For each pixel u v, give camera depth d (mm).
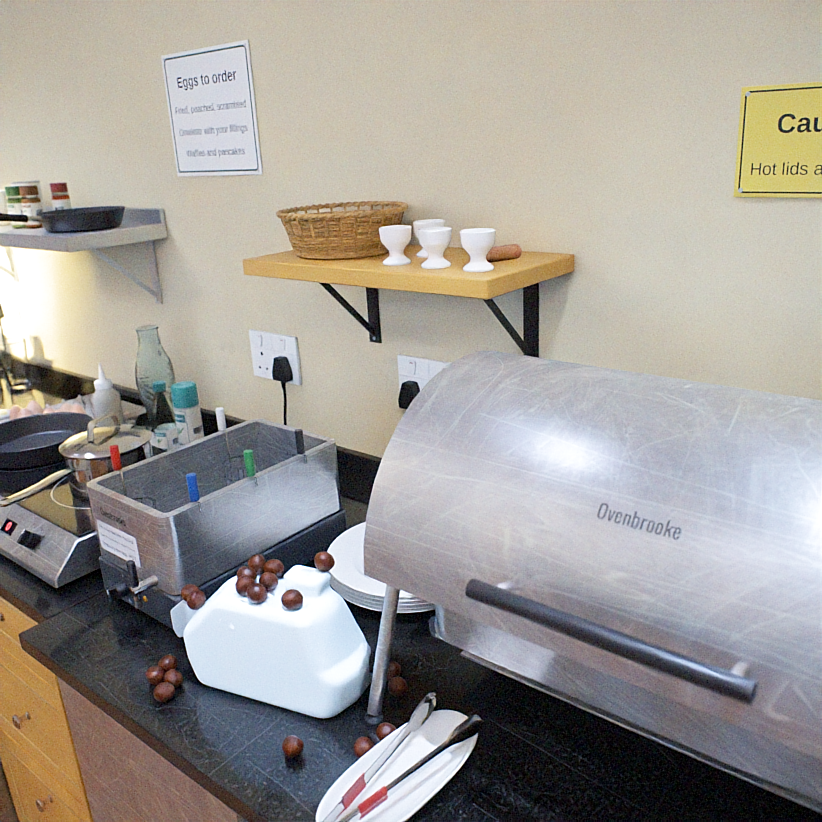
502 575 766
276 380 1768
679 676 614
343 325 1630
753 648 622
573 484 745
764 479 665
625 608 688
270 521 1254
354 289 1580
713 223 1100
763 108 1013
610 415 782
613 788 865
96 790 1277
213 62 1644
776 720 615
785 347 1086
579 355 1297
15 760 1719
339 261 1299
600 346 1268
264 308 1776
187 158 1790
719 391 794
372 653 1117
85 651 1155
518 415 826
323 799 843
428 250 1179
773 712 615
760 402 755
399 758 916
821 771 658
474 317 1411
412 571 838
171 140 1815
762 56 1000
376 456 1675
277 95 1561
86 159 2066
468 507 798
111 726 1148
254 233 1724
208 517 1155
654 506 696
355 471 1706
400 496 851
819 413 719
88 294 2260
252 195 1692
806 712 599
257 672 1005
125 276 2107
